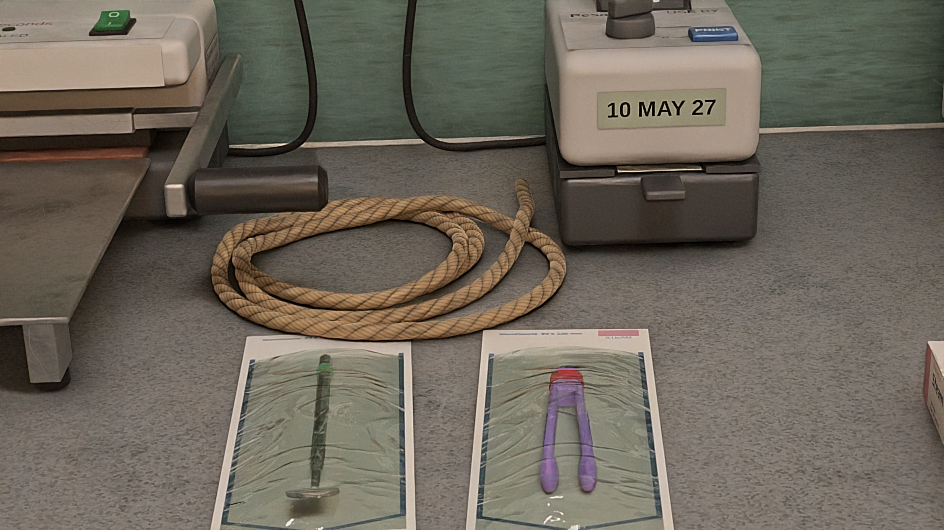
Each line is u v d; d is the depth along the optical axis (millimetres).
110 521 752
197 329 942
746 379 864
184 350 917
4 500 772
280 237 1047
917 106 1232
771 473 774
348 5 1199
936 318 926
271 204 924
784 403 838
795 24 1207
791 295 961
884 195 1108
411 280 998
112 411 852
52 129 1063
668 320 934
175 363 902
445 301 946
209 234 1079
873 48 1215
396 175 1174
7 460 808
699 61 982
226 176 923
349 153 1222
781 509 744
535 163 1189
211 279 1009
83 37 1040
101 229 949
